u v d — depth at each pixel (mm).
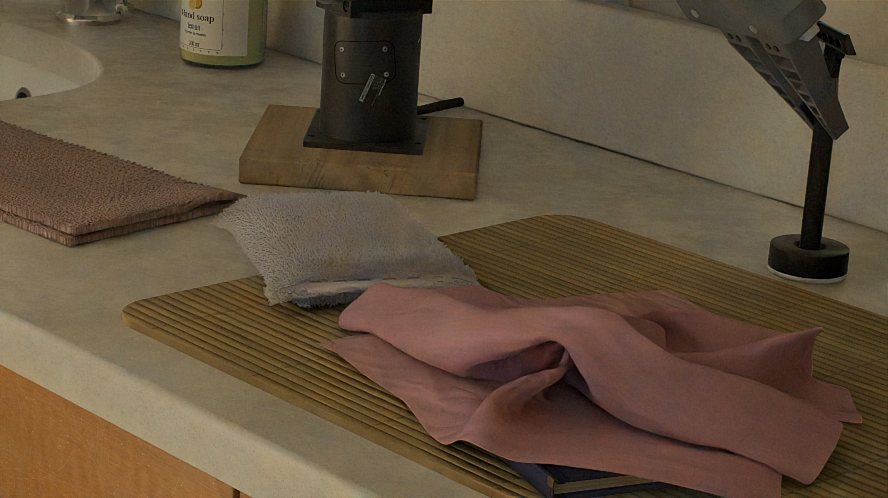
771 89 1383
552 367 1005
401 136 1392
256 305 1112
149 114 1512
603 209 1349
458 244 1241
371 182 1346
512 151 1477
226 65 1663
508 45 1549
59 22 1802
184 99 1563
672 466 908
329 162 1346
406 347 1008
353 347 1040
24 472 1148
